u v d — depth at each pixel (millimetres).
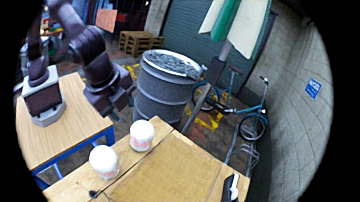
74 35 125
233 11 368
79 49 122
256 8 327
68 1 98
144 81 1161
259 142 1792
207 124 1973
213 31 461
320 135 446
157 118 655
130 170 397
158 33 3776
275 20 1826
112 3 4394
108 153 322
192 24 3128
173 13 3296
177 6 3112
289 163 744
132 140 435
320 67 661
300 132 818
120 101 211
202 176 448
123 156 433
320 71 660
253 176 1269
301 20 1292
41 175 516
